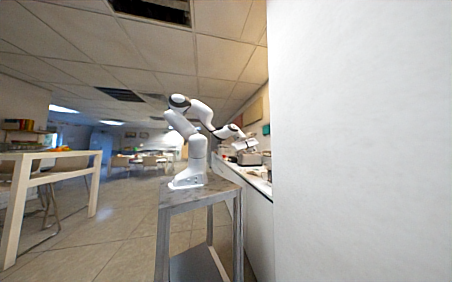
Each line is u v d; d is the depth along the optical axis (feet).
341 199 0.794
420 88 0.513
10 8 2.507
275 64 1.573
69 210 4.699
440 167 0.466
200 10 2.529
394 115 0.581
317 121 0.974
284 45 1.403
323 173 0.916
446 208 0.453
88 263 2.589
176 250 2.920
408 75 0.544
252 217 2.336
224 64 4.199
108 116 11.727
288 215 1.273
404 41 0.557
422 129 0.506
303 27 1.136
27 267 2.499
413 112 0.529
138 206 5.032
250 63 4.142
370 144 0.662
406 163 0.544
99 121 14.247
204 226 3.797
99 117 12.156
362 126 0.698
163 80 5.237
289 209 1.260
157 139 19.431
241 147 2.358
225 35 3.098
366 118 0.681
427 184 0.492
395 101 0.579
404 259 0.543
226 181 2.133
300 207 1.121
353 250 0.725
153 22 2.795
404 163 0.549
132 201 5.481
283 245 1.339
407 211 0.538
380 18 0.636
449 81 0.453
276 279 1.446
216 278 1.823
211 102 7.854
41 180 2.969
